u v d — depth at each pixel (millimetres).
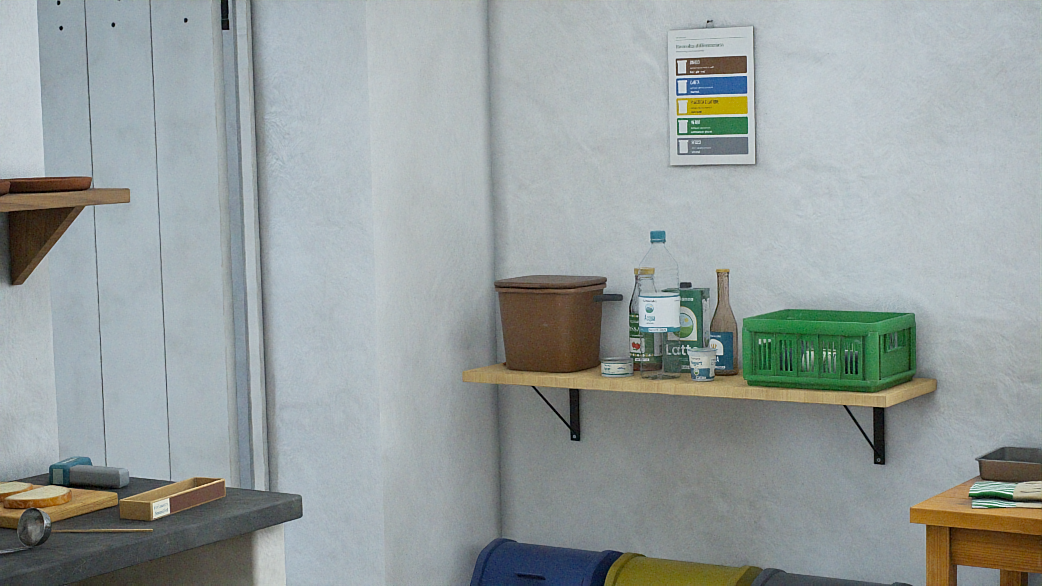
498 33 4708
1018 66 4031
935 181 4149
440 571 4617
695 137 4437
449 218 4605
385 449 4430
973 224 4112
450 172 4603
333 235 4436
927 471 4218
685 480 4543
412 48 4468
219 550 3313
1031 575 4112
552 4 4618
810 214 4309
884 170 4208
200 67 4540
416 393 4518
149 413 4718
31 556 2882
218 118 4537
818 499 4364
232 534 3161
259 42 4501
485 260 4737
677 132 4461
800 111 4301
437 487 4597
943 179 4139
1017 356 4087
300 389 4528
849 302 4279
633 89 4522
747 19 4350
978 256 4113
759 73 4346
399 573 4483
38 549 2928
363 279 4400
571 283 4404
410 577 4519
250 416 4620
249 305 4564
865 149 4227
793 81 4303
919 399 4213
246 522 3189
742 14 4355
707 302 4389
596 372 4436
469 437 4701
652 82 4494
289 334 4531
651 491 4595
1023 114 4035
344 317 4440
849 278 4274
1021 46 4024
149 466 4733
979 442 4148
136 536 3002
